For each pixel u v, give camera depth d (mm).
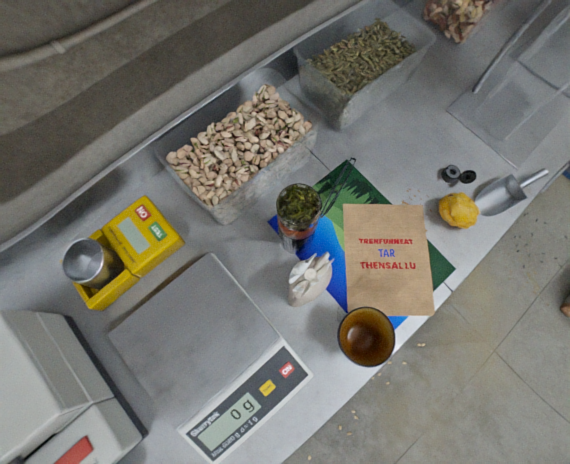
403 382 1346
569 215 1586
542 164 687
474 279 1481
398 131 702
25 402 396
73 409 417
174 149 643
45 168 482
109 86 460
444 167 678
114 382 544
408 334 577
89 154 526
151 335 509
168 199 647
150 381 489
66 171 515
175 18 451
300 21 638
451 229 637
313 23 669
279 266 610
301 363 527
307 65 659
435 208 650
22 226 531
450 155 687
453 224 616
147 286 595
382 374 1355
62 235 590
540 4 556
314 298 543
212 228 630
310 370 531
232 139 594
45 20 362
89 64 415
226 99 640
